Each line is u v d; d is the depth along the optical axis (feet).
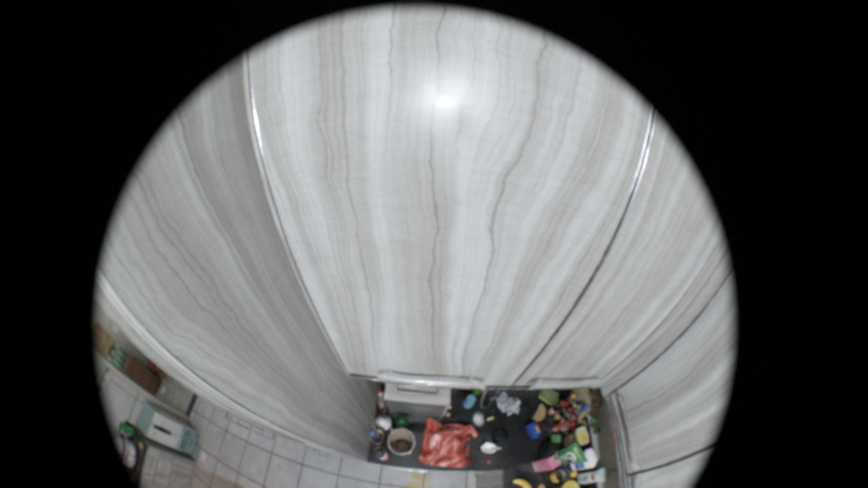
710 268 0.515
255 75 0.281
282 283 1.139
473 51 0.293
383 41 0.276
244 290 0.824
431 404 3.392
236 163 0.544
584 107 0.348
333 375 2.027
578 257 0.928
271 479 4.628
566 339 1.489
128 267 0.208
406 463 3.384
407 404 3.511
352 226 0.977
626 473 1.285
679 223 0.492
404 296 1.330
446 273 1.160
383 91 0.468
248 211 0.734
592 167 0.548
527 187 0.721
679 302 0.896
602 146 0.450
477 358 1.812
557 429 3.503
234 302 0.764
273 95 0.402
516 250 0.983
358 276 1.234
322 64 0.334
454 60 0.340
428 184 0.788
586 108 0.347
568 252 0.922
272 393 1.074
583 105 0.342
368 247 1.072
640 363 1.543
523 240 0.931
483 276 1.144
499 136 0.574
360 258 1.131
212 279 0.612
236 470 4.512
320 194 0.837
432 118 0.556
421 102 0.504
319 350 1.714
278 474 4.795
